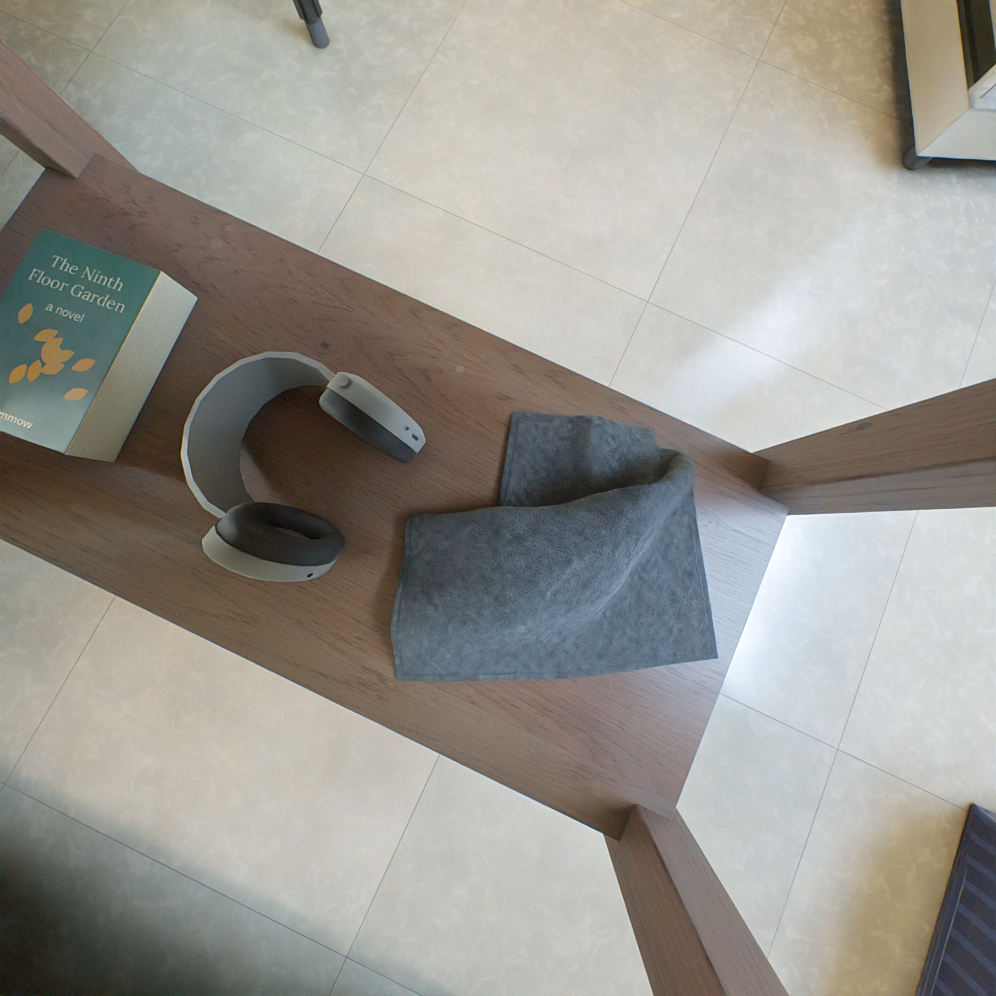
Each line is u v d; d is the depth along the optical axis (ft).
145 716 1.065
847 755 1.103
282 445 0.700
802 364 1.239
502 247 1.258
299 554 0.494
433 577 0.607
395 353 0.726
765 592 1.150
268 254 0.743
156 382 0.707
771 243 1.286
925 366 1.249
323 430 0.705
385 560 0.681
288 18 1.337
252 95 1.298
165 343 0.699
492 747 0.650
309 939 1.013
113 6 1.323
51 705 1.062
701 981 0.408
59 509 0.676
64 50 1.299
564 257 1.260
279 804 1.048
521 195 1.282
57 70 1.289
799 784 1.090
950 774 1.104
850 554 1.171
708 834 1.069
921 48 1.248
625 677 0.669
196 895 1.017
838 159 1.330
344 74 1.317
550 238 1.266
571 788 0.646
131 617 1.094
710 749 1.095
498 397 0.722
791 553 1.166
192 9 1.330
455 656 0.646
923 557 1.176
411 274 1.238
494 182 1.285
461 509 0.695
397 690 0.657
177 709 1.069
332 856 1.037
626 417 0.724
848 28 1.395
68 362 0.627
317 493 0.692
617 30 1.367
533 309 1.236
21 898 1.006
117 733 1.058
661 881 0.518
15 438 0.689
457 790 1.064
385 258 1.242
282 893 1.023
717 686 0.672
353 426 0.474
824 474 0.570
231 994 0.993
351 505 0.691
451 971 1.013
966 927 1.008
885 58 1.384
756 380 1.228
